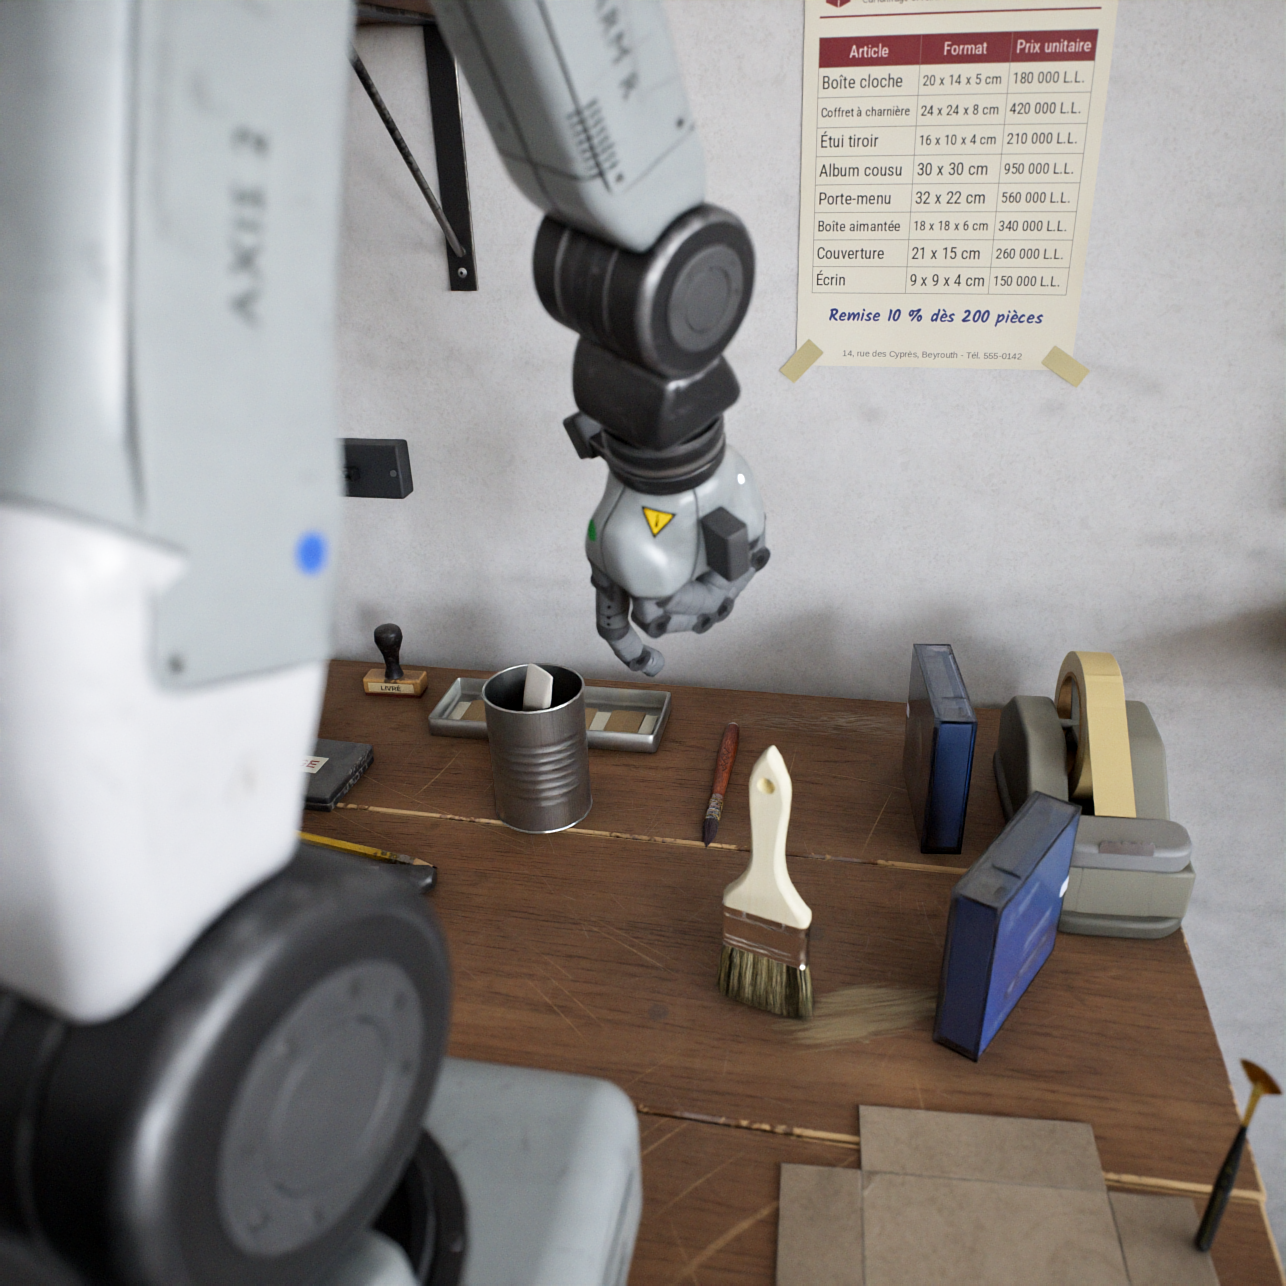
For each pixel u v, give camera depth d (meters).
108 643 0.196
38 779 0.199
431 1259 0.330
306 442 0.234
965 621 0.921
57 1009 0.221
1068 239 0.768
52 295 0.188
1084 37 0.709
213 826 0.227
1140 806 0.709
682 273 0.417
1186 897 0.657
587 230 0.412
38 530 0.188
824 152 0.777
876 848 0.762
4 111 0.186
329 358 0.240
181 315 0.203
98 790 0.202
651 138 0.379
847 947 0.674
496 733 0.765
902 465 0.872
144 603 0.200
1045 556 0.880
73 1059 0.219
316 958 0.245
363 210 0.869
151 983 0.221
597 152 0.366
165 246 0.197
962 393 0.835
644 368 0.463
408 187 0.853
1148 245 0.760
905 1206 0.511
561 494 0.948
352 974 0.256
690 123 0.390
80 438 0.191
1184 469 0.825
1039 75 0.725
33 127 0.184
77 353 0.190
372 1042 0.268
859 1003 0.631
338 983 0.252
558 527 0.963
